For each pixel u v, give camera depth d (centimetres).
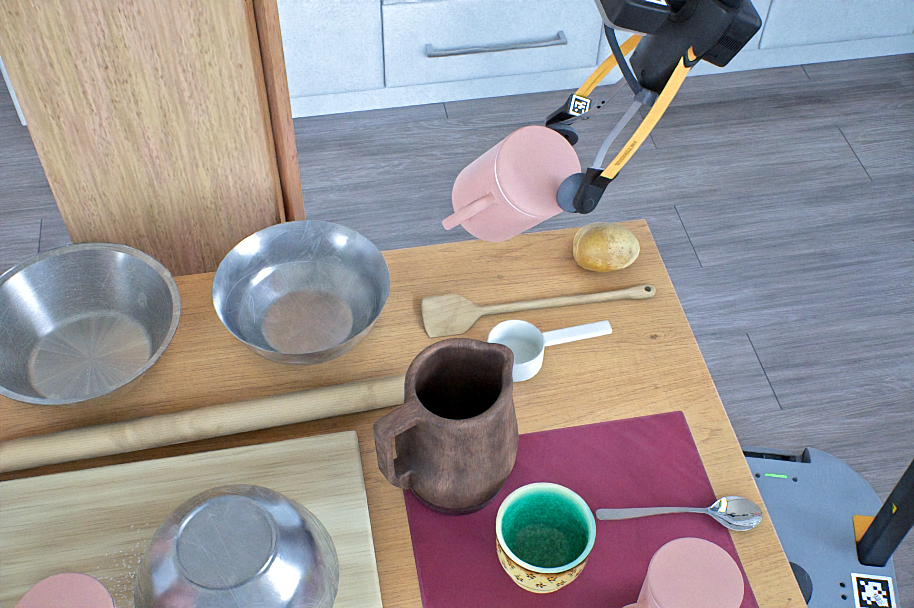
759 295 216.9
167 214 143.4
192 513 101.0
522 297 133.9
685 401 124.0
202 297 133.0
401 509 114.2
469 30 231.6
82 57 123.7
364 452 118.8
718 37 86.5
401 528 112.8
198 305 132.1
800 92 259.6
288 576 99.1
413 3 224.3
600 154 95.0
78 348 127.3
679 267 221.5
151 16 118.9
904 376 204.3
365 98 249.4
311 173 237.9
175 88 126.7
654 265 137.8
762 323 212.2
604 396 124.3
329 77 234.3
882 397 201.0
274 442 116.2
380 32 228.1
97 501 111.0
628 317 132.1
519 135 97.4
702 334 210.1
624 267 134.4
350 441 116.4
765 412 198.3
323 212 230.1
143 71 124.9
